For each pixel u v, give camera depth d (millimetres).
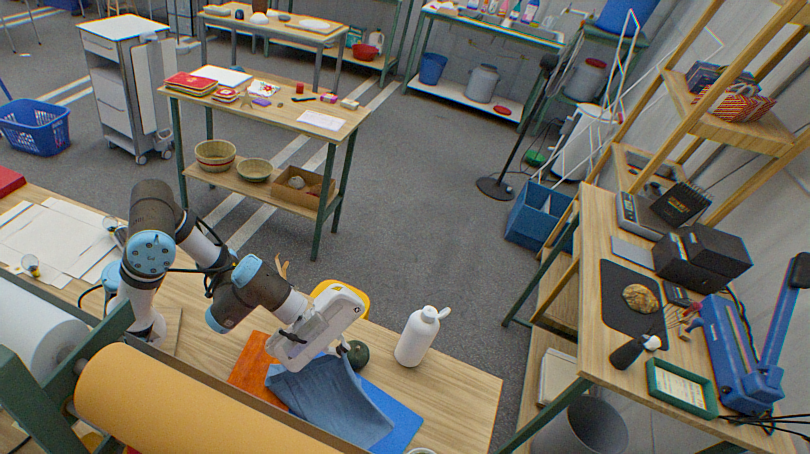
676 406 988
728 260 1184
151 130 2763
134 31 2390
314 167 3159
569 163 3361
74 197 2705
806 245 1247
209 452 403
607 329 1136
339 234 2687
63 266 1132
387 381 1006
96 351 513
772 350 962
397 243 2692
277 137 3407
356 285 2421
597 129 2927
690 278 1271
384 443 905
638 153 2006
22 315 468
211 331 1046
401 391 993
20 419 420
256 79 2200
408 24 4289
